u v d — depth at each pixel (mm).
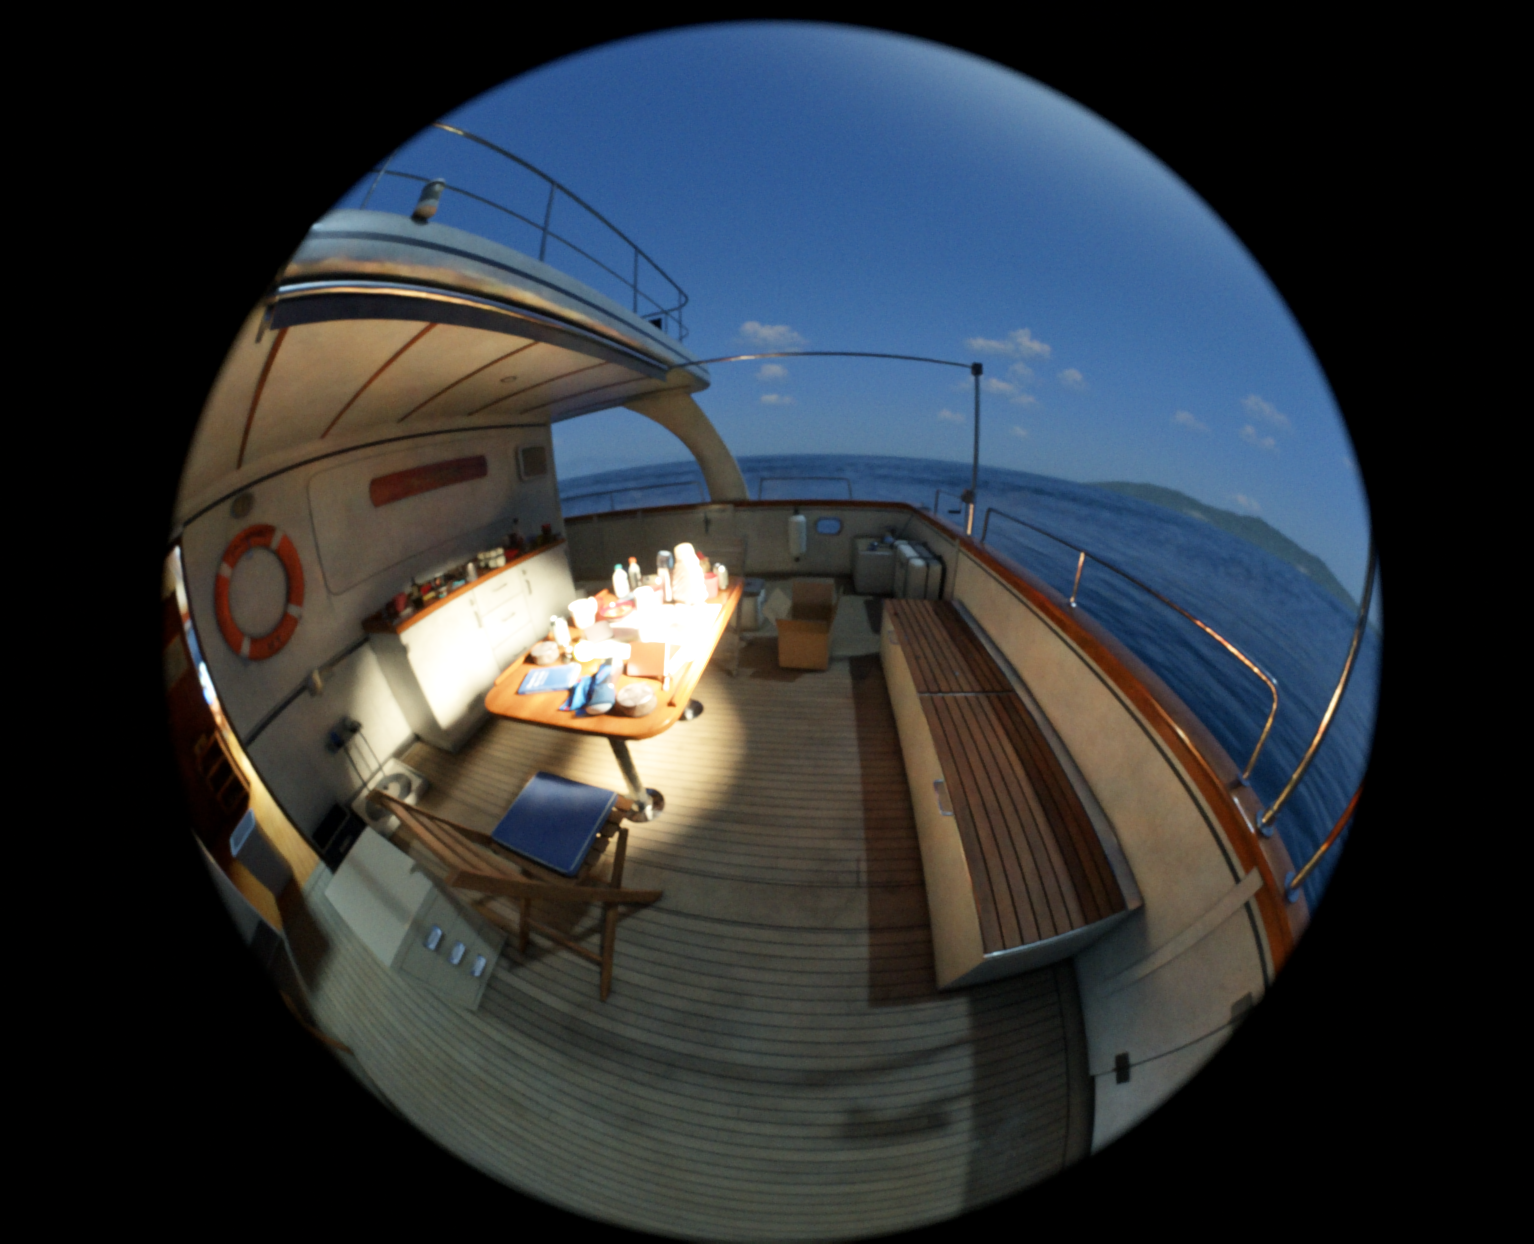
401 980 458
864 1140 291
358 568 1273
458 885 387
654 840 1379
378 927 405
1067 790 942
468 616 1825
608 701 970
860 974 856
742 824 1465
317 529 913
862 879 1196
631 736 931
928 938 935
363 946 469
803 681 2419
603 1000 734
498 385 1559
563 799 971
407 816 512
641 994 783
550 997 693
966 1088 385
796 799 1580
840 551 4185
